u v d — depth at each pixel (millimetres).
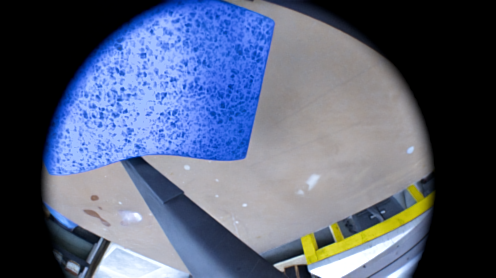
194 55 55
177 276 2606
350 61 104
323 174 171
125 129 65
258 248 276
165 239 265
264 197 196
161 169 171
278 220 224
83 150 64
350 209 208
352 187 183
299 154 156
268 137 146
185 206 78
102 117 58
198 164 166
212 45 55
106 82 51
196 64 57
